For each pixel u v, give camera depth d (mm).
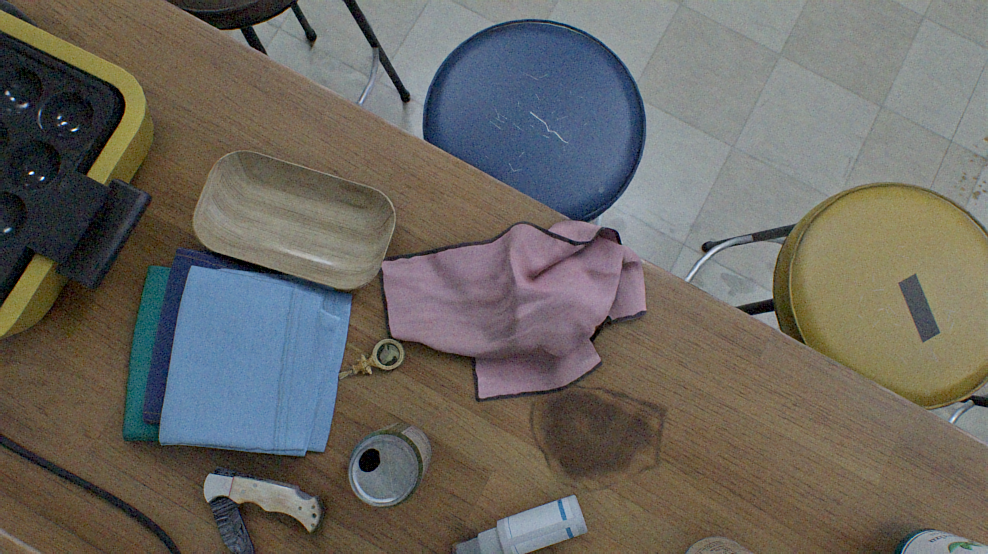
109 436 485
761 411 506
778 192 1492
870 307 787
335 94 541
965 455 505
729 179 1493
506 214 527
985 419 1414
